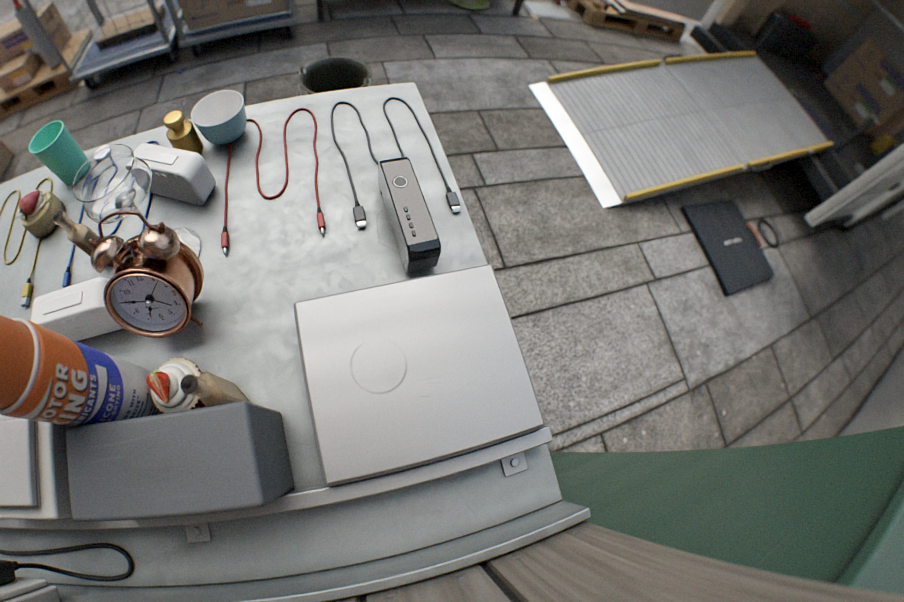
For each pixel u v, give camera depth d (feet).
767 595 0.341
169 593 0.917
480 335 1.282
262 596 0.894
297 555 1.096
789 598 0.304
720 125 5.239
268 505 1.050
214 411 0.902
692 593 0.458
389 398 1.172
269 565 1.069
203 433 0.875
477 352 1.257
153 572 0.992
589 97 5.870
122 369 1.047
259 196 1.671
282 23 5.759
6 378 0.568
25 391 0.621
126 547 1.012
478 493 1.235
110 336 1.336
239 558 1.066
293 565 1.079
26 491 0.731
